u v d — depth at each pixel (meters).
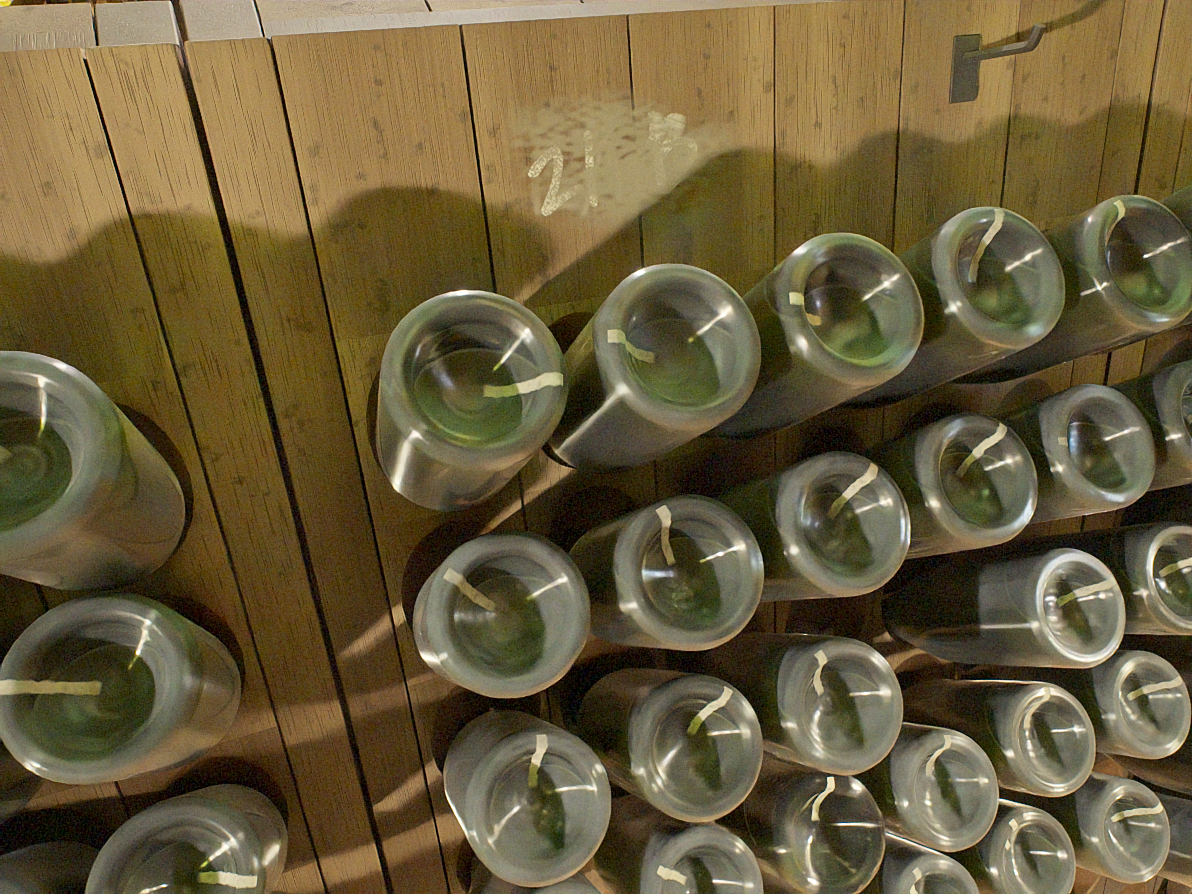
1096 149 0.696
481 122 0.511
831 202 0.620
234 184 0.473
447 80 0.496
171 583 0.535
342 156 0.489
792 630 1.932
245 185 0.475
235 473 0.527
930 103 0.623
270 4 0.526
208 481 0.535
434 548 0.607
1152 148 0.719
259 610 0.563
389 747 0.637
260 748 0.597
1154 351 0.807
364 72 0.479
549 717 0.696
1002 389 0.749
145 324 0.480
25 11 0.488
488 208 0.530
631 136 0.548
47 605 0.518
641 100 0.543
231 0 0.523
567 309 0.572
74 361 0.473
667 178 0.565
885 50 0.595
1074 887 1.149
